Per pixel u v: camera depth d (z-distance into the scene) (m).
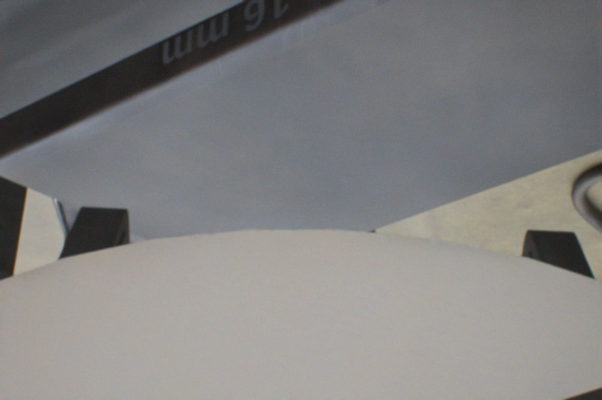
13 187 1.560
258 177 0.284
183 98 0.251
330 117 0.257
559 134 0.262
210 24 0.203
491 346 0.051
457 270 0.059
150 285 0.057
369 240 0.062
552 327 0.054
